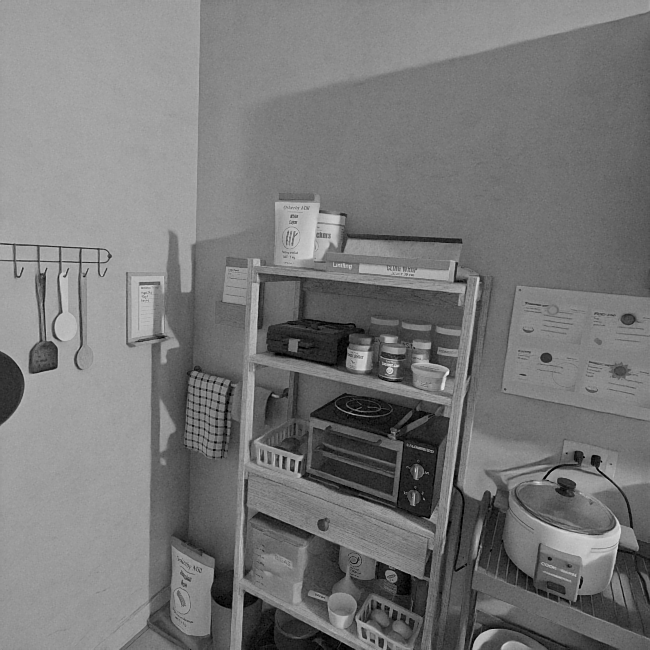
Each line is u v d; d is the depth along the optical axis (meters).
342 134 1.347
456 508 1.272
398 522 1.077
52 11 1.129
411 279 1.003
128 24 1.317
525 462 1.201
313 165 1.406
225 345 1.670
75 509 1.388
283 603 1.294
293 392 1.503
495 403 1.221
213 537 1.819
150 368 1.574
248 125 1.507
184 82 1.530
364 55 1.287
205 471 1.799
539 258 1.129
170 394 1.679
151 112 1.428
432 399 1.000
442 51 1.184
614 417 1.090
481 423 1.246
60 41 1.155
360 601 1.322
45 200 1.175
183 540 1.722
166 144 1.498
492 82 1.135
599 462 1.090
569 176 1.078
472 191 1.187
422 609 1.268
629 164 1.020
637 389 1.052
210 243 1.648
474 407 1.221
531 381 1.161
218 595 1.662
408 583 1.351
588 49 1.032
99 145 1.287
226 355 1.673
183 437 1.777
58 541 1.353
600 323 1.073
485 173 1.167
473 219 1.194
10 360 1.113
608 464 1.101
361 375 1.119
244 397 1.266
